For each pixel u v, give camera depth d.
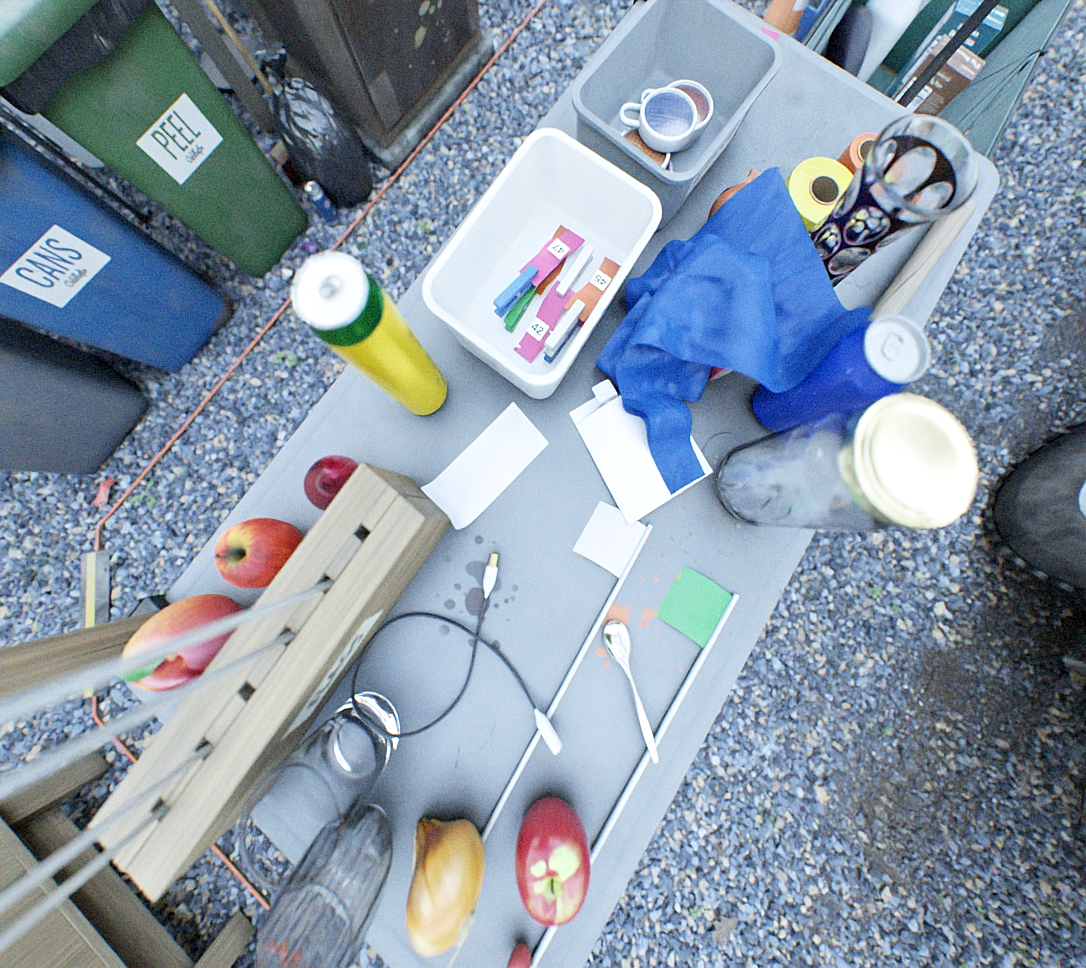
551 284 0.358
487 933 0.276
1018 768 0.964
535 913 0.233
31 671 0.226
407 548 0.246
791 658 1.007
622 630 0.308
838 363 0.237
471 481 0.330
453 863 0.238
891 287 0.335
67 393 0.922
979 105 0.741
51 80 0.641
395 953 0.274
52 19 0.608
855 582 1.035
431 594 0.315
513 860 0.284
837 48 0.875
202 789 0.216
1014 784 0.958
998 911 0.906
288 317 1.159
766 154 0.388
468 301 0.347
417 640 0.309
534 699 0.302
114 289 0.883
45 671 0.234
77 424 0.974
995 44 0.864
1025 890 0.920
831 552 1.053
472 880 0.239
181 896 0.907
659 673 0.306
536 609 0.314
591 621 0.312
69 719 0.976
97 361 1.090
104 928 0.768
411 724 0.299
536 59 1.328
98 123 0.721
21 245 0.726
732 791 0.957
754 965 0.892
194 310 1.058
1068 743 0.971
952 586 1.033
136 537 1.052
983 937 0.902
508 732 0.298
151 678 0.246
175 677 0.253
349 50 0.954
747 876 0.922
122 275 0.880
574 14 1.360
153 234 1.208
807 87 0.402
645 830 0.287
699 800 0.948
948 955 0.895
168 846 0.211
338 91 1.115
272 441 1.097
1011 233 1.216
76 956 0.690
